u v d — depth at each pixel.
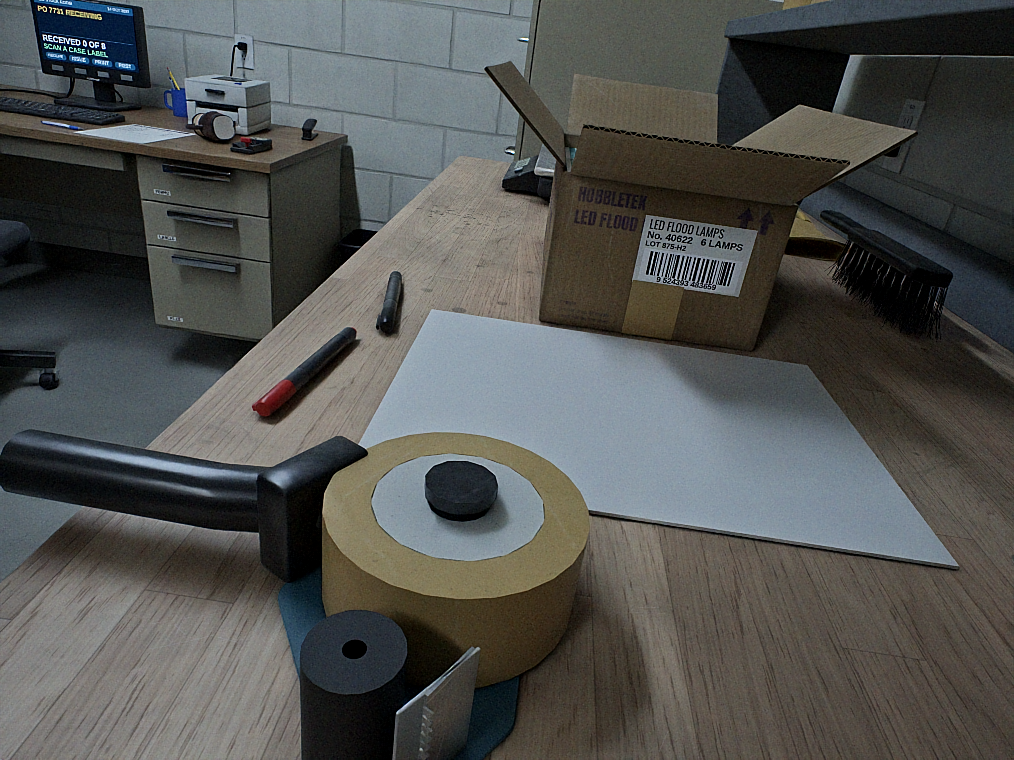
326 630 0.223
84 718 0.242
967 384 0.647
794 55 1.344
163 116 2.443
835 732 0.277
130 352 2.375
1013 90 0.881
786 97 1.378
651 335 0.646
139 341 2.458
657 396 0.530
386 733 0.220
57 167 2.720
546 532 0.284
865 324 0.775
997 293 0.787
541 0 1.797
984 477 0.487
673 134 0.868
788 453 0.475
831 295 0.866
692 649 0.307
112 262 2.967
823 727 0.278
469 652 0.222
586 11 1.800
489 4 2.416
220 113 2.112
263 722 0.249
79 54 2.370
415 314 0.625
